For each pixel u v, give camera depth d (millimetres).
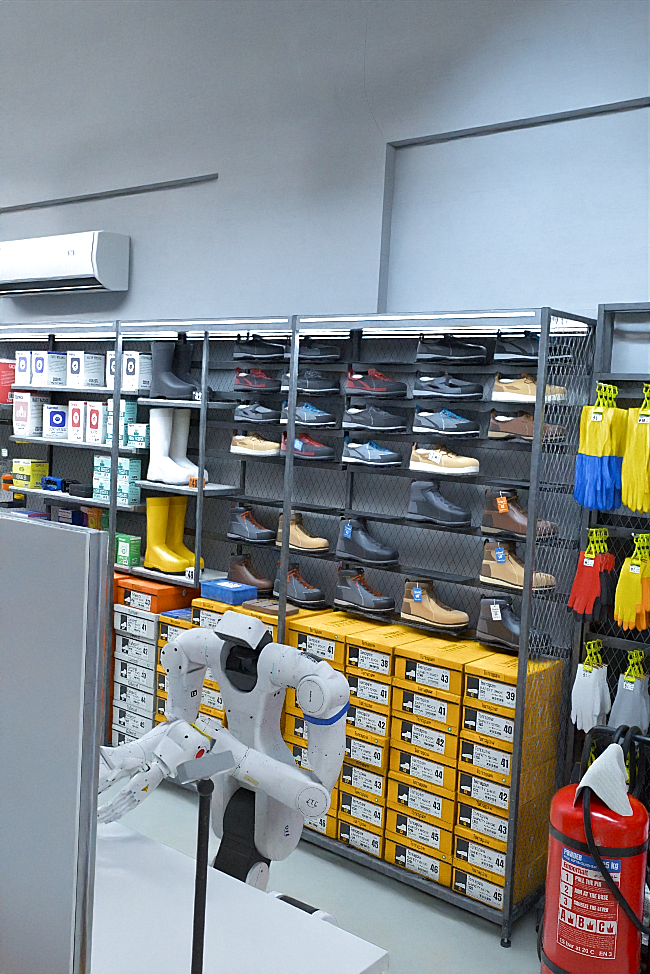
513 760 3362
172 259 5226
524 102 3789
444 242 4118
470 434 3774
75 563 1231
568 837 2895
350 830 3892
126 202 5459
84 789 1250
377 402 4183
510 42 3822
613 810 2874
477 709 3493
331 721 2282
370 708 3799
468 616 4006
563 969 2920
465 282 4057
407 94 4139
